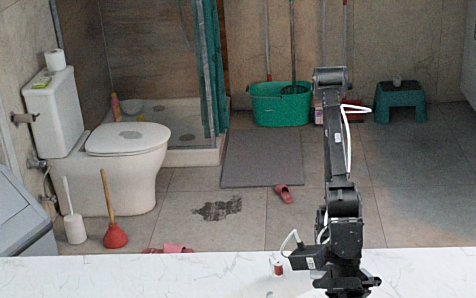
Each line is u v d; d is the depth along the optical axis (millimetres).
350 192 1294
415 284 1688
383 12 4330
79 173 3335
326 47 4476
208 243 3207
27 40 3263
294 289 1708
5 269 1895
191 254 1890
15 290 1799
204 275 1794
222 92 3926
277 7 4375
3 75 2981
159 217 3467
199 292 1728
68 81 3358
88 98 4197
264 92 4559
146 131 3408
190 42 4543
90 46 4274
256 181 3720
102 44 4544
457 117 4329
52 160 3321
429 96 4577
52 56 3312
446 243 3051
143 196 3461
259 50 4527
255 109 4401
